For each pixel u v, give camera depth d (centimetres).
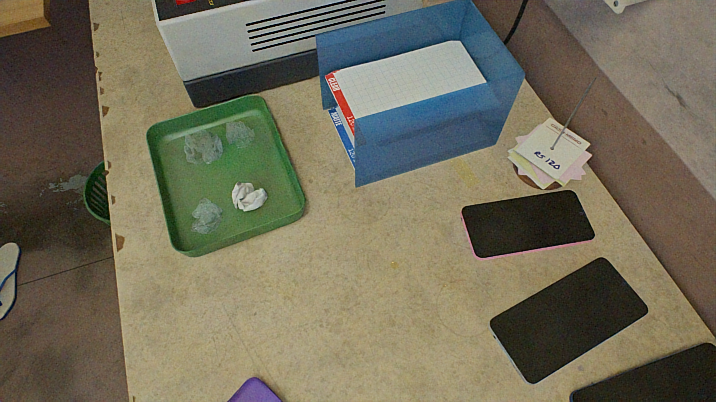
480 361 47.6
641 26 47.5
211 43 56.1
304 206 54.0
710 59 41.6
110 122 63.6
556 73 62.4
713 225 46.4
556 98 64.0
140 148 61.4
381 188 58.1
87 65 107.6
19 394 120.7
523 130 62.6
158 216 56.3
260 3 53.9
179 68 57.6
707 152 44.6
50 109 114.0
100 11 75.3
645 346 48.3
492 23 73.5
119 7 75.8
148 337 49.0
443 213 56.3
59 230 144.7
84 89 112.6
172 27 52.6
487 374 47.0
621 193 57.4
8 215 139.8
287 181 58.3
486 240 53.5
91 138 126.1
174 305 50.7
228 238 51.5
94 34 72.6
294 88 66.6
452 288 51.5
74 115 117.9
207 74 59.8
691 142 46.0
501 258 53.3
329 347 48.4
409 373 47.0
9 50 98.4
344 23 60.5
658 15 45.2
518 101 65.2
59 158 128.1
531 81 68.3
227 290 51.5
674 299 50.8
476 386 46.4
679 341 48.5
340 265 53.0
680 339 48.6
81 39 101.9
